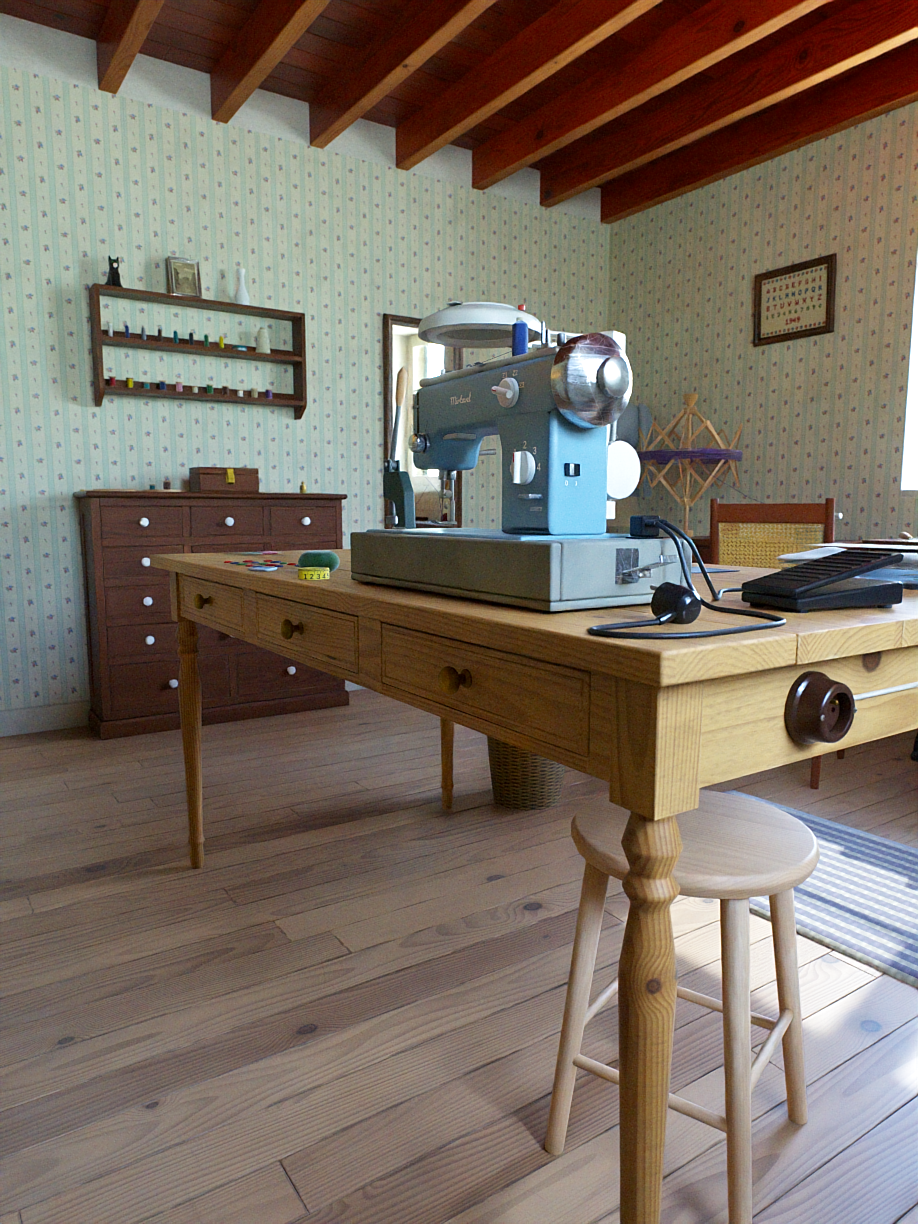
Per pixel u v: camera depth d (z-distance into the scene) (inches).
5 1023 55.41
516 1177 42.75
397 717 136.97
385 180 150.23
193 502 127.06
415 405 44.82
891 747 120.31
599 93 130.63
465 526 168.22
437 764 111.84
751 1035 54.34
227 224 135.60
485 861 81.08
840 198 136.90
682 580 37.10
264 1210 40.69
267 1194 41.64
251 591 58.93
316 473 149.01
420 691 40.08
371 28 118.85
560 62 115.31
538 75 118.78
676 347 167.68
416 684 40.36
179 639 75.93
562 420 35.94
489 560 36.17
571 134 137.32
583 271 177.98
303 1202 41.21
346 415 151.02
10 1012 56.62
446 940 66.20
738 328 155.13
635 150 147.31
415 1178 42.67
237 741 122.65
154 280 130.34
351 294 148.98
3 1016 56.17
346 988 59.55
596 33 108.26
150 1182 42.38
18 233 119.47
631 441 163.98
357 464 153.31
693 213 161.79
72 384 125.50
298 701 139.93
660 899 28.36
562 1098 43.83
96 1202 41.16
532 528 37.30
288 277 142.23
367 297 150.78
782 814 45.09
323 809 94.99
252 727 130.49
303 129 140.87
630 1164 30.13
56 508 126.14
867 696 33.80
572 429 36.31
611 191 175.65
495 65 125.04
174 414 134.24
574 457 36.55
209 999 58.21
